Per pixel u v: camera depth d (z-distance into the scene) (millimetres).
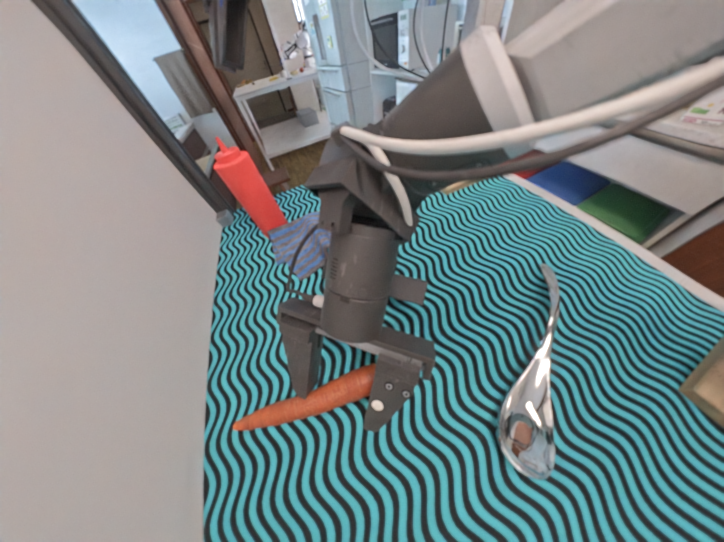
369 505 145
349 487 154
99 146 200
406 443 168
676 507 110
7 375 88
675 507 110
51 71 164
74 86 185
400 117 91
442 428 170
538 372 174
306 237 158
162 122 301
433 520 133
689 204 406
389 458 163
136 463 127
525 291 238
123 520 105
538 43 52
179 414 178
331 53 1435
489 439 159
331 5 1136
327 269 150
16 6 153
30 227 120
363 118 1755
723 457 119
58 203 143
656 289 206
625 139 477
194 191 378
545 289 235
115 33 1096
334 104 1876
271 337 254
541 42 51
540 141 697
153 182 272
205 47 2513
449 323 230
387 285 145
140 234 220
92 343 135
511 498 132
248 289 311
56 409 101
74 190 160
